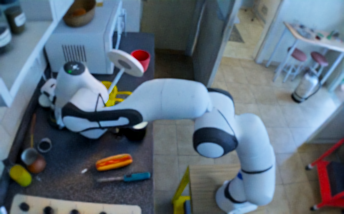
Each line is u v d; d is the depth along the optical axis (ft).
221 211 3.145
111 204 2.470
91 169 2.728
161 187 5.611
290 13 7.851
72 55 3.487
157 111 1.835
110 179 2.602
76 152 2.851
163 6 7.702
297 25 8.055
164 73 8.548
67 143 2.917
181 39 8.880
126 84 3.809
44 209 2.154
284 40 8.913
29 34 1.398
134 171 2.799
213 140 1.700
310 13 7.779
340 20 7.899
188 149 6.481
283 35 8.393
